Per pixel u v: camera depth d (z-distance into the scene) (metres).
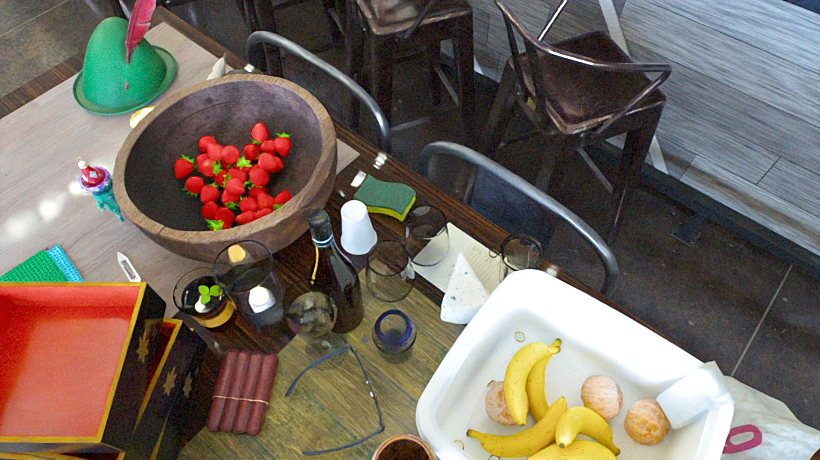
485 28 2.284
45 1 2.965
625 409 0.857
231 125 1.099
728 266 2.017
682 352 0.759
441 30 1.702
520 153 2.327
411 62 2.647
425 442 0.662
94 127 1.207
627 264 2.029
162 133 1.026
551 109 1.447
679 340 1.868
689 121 1.935
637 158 1.634
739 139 1.852
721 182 2.016
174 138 1.049
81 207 1.090
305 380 0.895
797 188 1.830
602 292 1.033
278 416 0.865
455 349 0.768
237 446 0.842
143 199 0.961
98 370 0.741
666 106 1.956
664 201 2.179
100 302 0.782
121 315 0.784
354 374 0.899
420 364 0.906
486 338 0.860
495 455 0.804
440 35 1.717
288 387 0.890
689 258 2.038
